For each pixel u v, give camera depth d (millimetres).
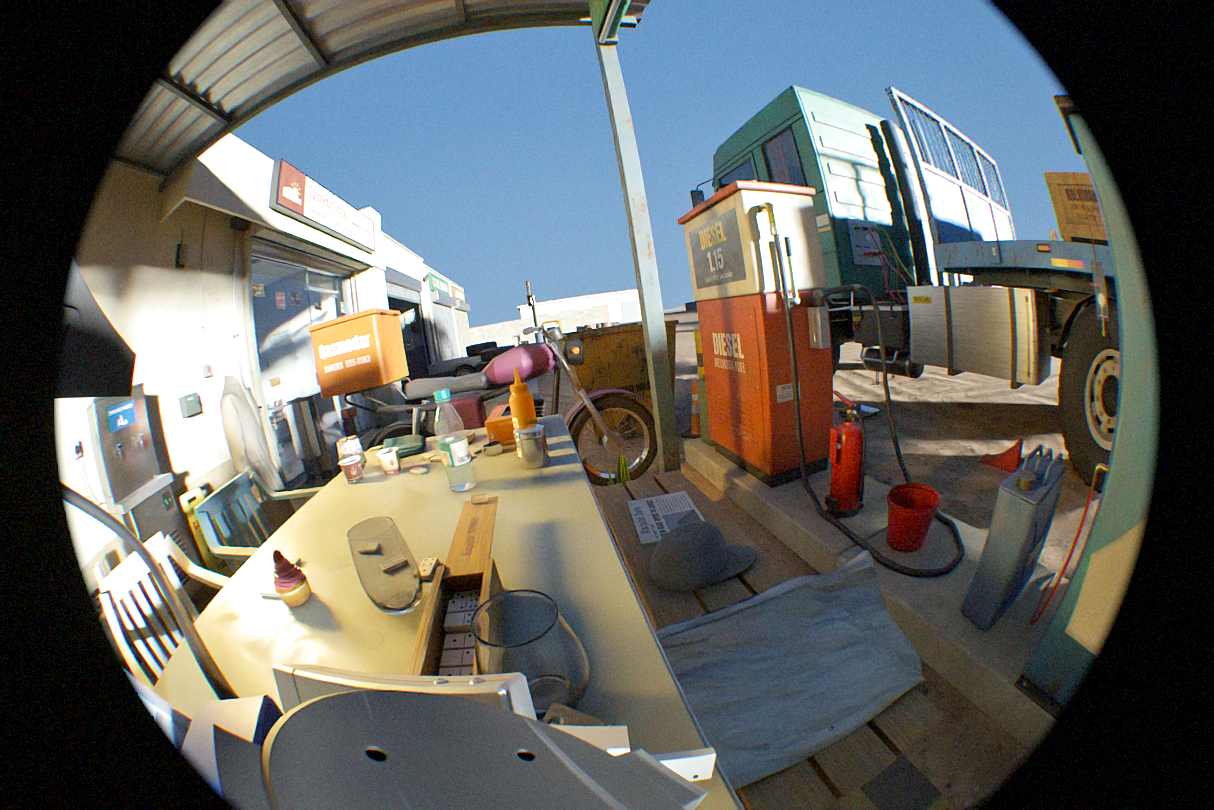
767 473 1832
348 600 406
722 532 1020
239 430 1039
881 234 3103
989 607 540
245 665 219
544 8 1271
